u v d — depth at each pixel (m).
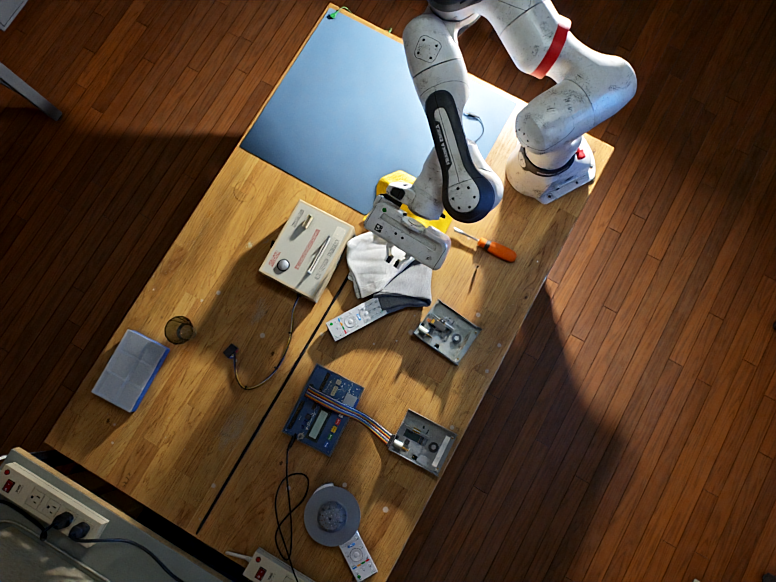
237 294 1.381
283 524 1.287
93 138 2.266
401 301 1.337
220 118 2.279
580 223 2.195
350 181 1.429
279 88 1.475
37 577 1.136
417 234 1.241
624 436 2.053
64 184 2.233
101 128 2.274
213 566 1.551
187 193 2.224
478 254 1.396
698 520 2.002
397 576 1.974
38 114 2.286
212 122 2.276
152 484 1.304
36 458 1.299
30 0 2.376
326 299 1.378
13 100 2.297
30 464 1.275
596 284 2.152
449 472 2.034
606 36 2.335
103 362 1.354
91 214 2.210
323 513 1.238
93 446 1.320
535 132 1.057
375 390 1.339
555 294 2.146
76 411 1.334
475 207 1.067
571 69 1.070
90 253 2.183
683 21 2.345
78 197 2.223
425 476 1.304
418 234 1.240
